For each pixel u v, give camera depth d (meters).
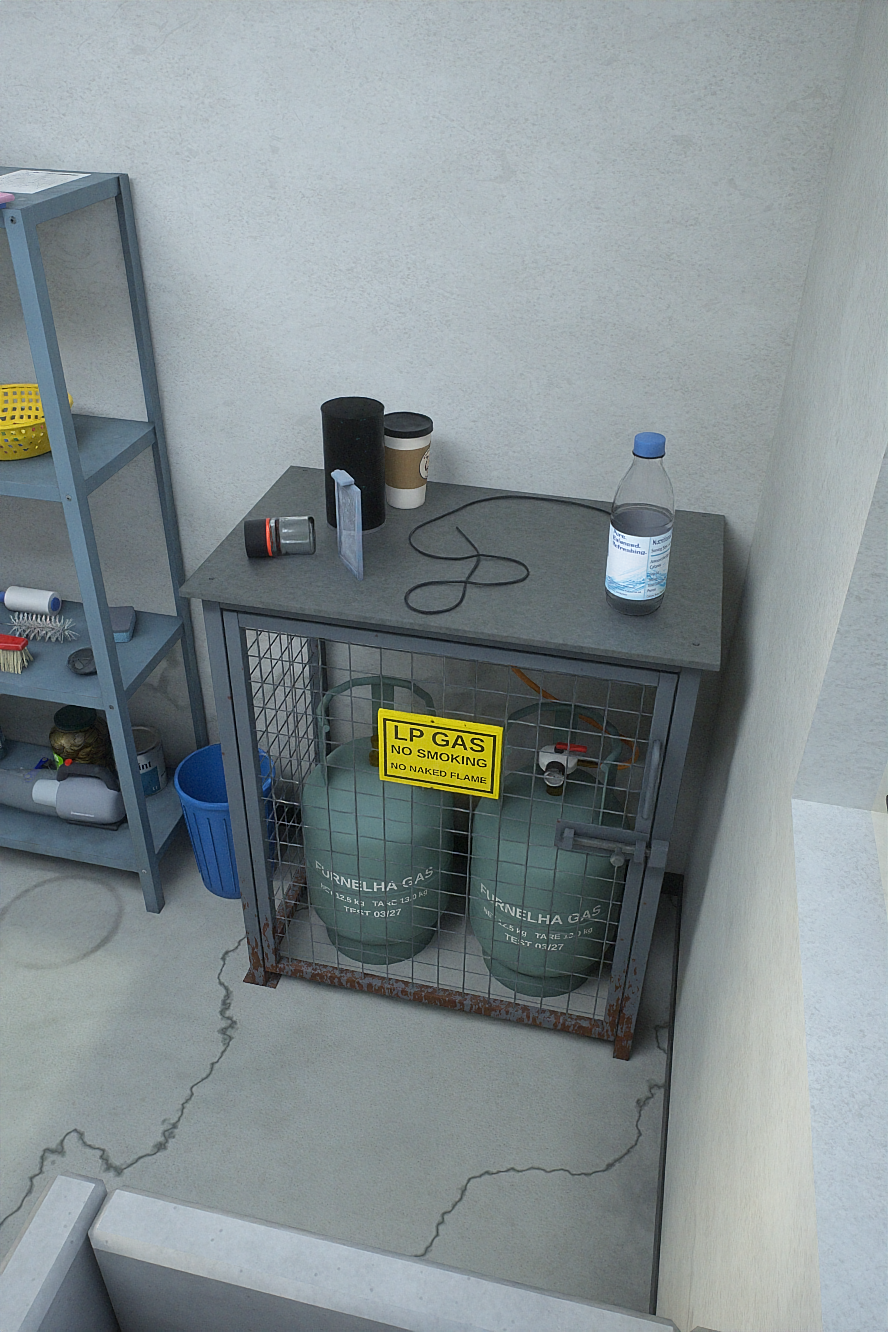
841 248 1.239
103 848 2.229
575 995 2.110
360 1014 2.061
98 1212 0.883
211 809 2.117
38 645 2.098
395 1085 1.933
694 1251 1.238
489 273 1.691
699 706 2.057
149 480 2.053
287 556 1.662
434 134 1.595
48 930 2.220
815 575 1.077
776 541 1.470
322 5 1.533
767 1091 0.920
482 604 1.551
